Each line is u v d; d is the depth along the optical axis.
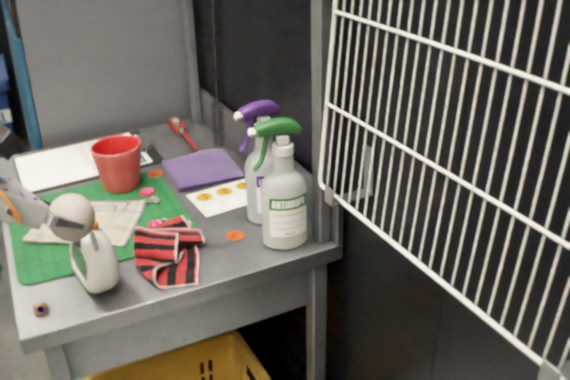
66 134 1.542
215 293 0.981
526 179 0.645
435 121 0.767
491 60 0.651
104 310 0.913
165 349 1.036
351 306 1.105
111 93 1.554
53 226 0.768
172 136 1.534
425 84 0.711
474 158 0.715
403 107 0.823
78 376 0.975
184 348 1.454
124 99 1.577
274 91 1.197
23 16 1.375
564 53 0.559
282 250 1.054
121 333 0.980
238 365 1.489
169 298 0.944
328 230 1.065
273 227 1.033
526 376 0.709
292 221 1.029
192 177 1.292
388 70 0.834
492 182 0.696
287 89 1.142
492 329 0.752
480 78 0.674
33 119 1.488
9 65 3.389
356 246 1.036
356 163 0.973
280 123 0.966
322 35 0.901
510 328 0.720
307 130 1.105
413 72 0.784
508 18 0.613
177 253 1.031
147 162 1.387
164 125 1.606
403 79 0.748
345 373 1.196
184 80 1.633
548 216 0.570
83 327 0.893
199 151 1.404
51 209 0.833
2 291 2.270
